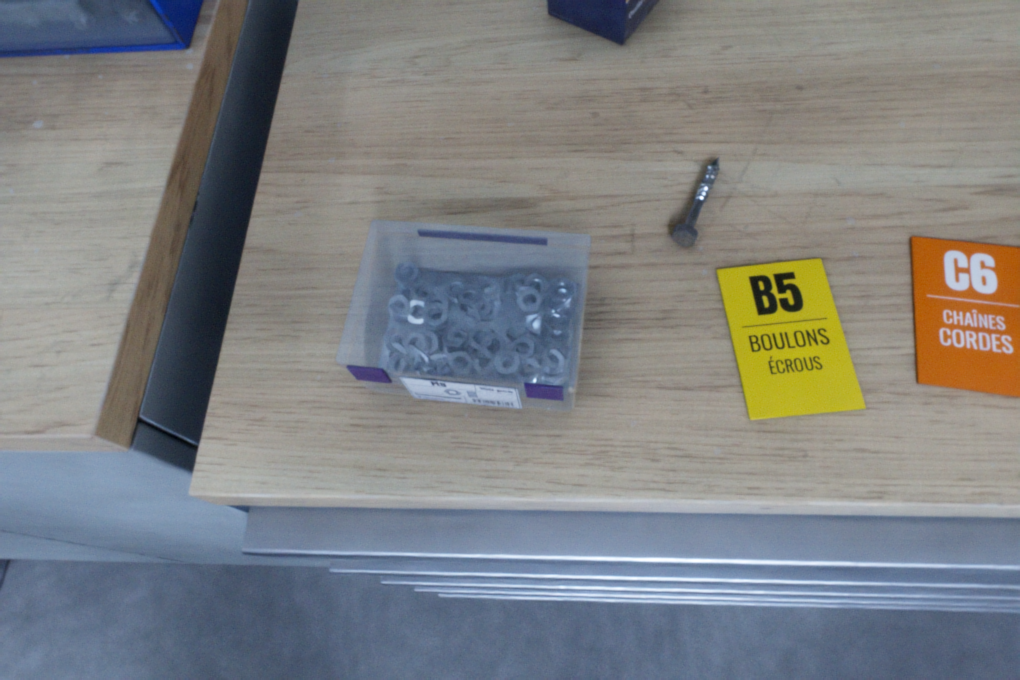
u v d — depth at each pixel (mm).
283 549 366
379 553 361
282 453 350
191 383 402
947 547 338
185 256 397
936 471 319
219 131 437
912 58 420
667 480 328
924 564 336
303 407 360
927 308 350
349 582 1130
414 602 1108
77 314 348
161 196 376
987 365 335
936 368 337
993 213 372
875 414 332
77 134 400
